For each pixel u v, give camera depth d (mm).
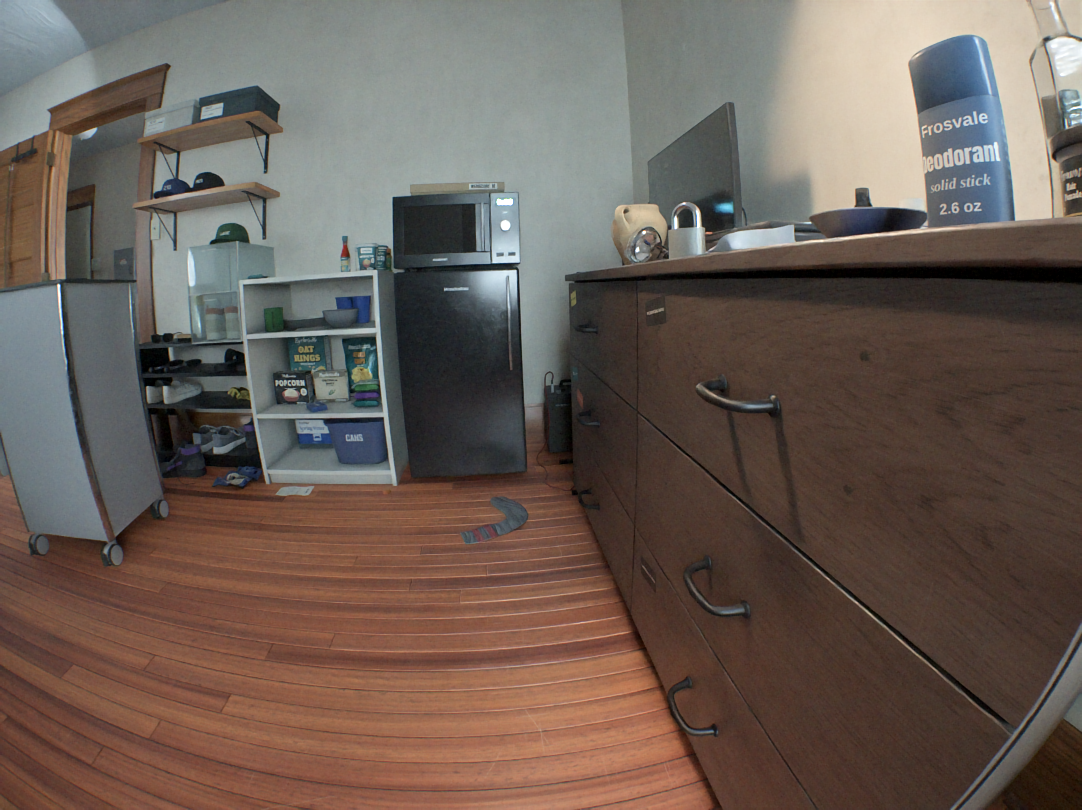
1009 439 144
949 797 105
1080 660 97
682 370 565
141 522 1063
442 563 1126
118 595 691
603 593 996
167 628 655
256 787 366
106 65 1512
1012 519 136
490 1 1908
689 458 549
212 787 331
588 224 2117
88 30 1286
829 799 199
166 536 1027
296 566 1030
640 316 726
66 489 738
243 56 1716
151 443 1127
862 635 227
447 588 1013
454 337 1582
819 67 768
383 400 1582
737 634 400
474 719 609
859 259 243
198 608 760
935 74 187
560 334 2152
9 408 650
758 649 356
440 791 448
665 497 631
